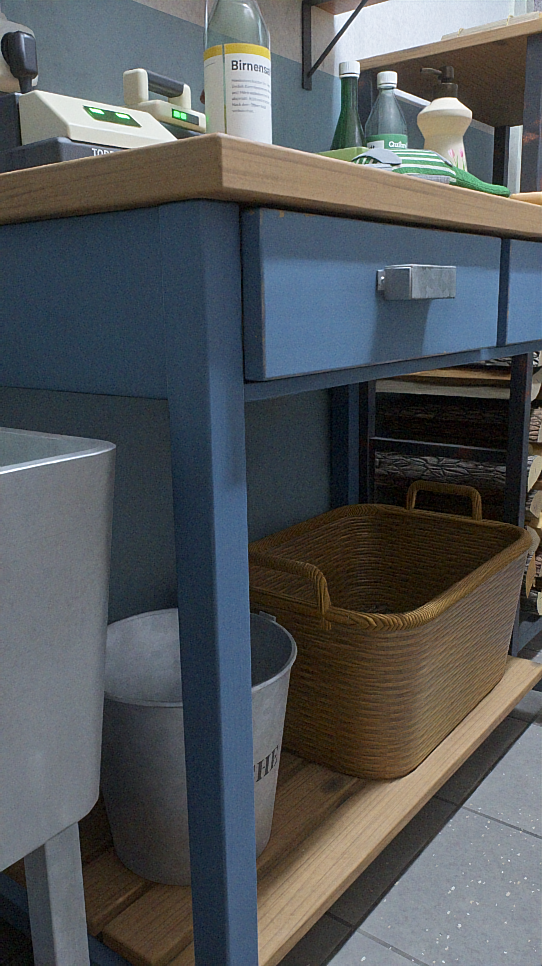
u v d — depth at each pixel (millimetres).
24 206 604
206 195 504
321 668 1044
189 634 596
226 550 575
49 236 623
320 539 1429
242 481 580
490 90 1632
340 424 1562
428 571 1455
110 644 988
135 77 870
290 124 1381
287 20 1340
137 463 1193
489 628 1216
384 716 1025
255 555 1053
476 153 1969
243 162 501
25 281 652
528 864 1076
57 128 641
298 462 1525
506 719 1446
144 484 1210
